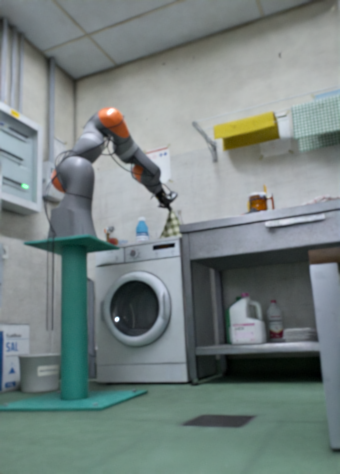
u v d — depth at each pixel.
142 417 1.473
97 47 3.433
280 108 3.045
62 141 3.571
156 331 2.488
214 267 2.787
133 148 2.483
